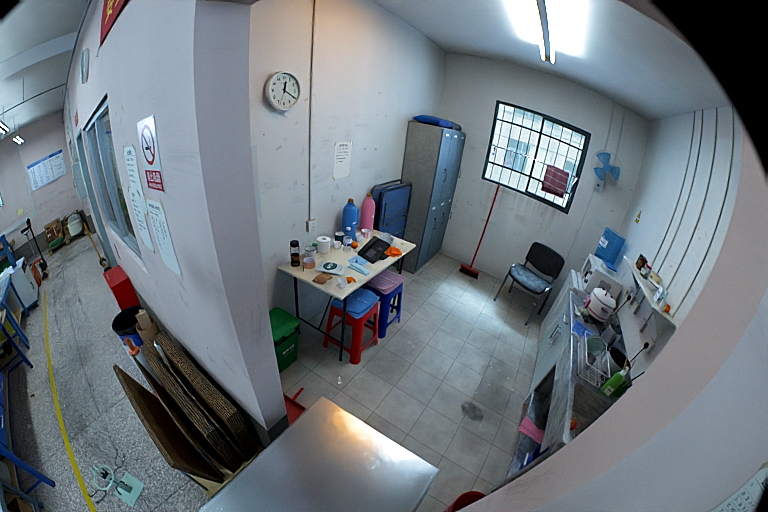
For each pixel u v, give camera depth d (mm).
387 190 2506
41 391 1731
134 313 2126
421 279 3298
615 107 1197
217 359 1208
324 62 1259
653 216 1166
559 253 2697
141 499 1321
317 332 2550
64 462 1332
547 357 1936
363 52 1395
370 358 2348
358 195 2336
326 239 2101
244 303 822
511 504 505
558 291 2938
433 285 3218
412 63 1823
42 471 1199
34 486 987
